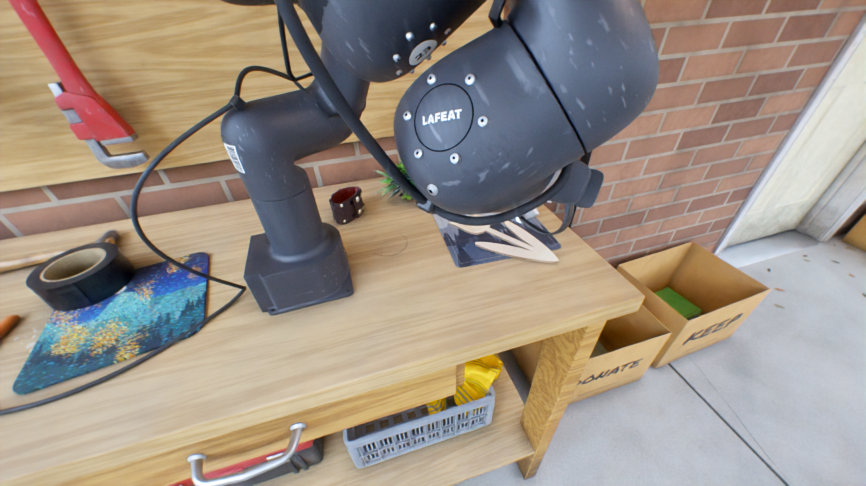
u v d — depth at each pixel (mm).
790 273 1701
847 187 1729
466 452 912
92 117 560
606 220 1242
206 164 733
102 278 518
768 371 1290
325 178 830
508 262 568
